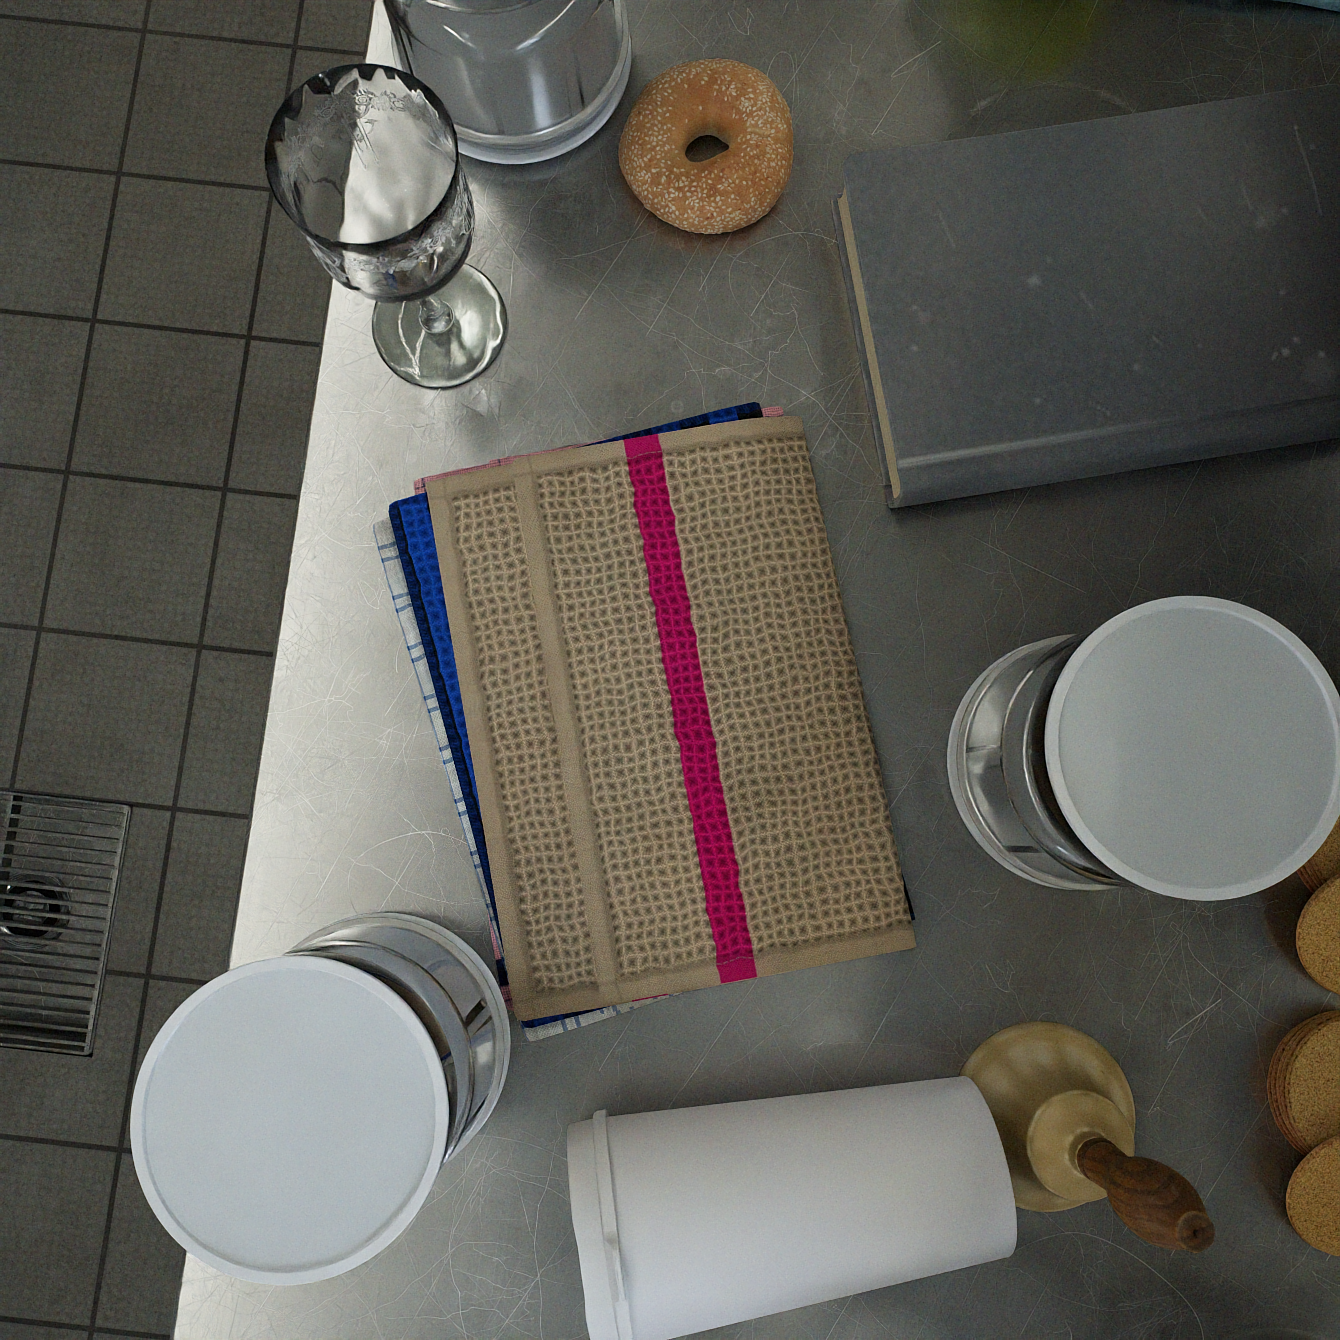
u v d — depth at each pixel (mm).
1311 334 546
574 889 539
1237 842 418
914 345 545
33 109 1554
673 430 567
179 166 1546
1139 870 417
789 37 602
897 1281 471
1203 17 604
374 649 564
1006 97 598
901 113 597
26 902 1524
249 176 1544
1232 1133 539
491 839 546
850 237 573
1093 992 546
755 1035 543
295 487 1496
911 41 602
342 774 557
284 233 1535
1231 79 600
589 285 586
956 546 571
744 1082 541
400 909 550
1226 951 549
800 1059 542
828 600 556
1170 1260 532
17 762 1454
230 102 1556
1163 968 548
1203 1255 533
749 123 571
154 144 1549
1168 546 571
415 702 561
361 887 551
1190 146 557
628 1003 541
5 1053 1413
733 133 577
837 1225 456
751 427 563
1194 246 551
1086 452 540
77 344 1517
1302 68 601
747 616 551
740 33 602
